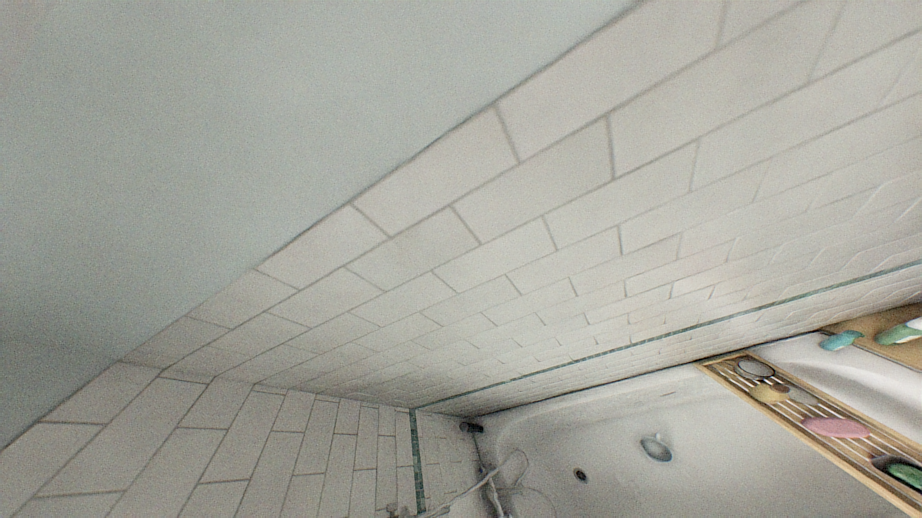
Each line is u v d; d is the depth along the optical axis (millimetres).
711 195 316
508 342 598
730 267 462
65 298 316
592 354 754
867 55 215
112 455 364
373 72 185
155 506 363
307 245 293
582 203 299
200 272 312
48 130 186
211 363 484
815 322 802
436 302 423
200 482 414
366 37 170
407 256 329
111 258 279
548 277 409
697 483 952
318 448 602
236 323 394
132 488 358
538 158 247
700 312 610
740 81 217
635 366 938
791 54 206
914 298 746
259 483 472
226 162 219
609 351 754
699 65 204
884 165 315
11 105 173
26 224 238
